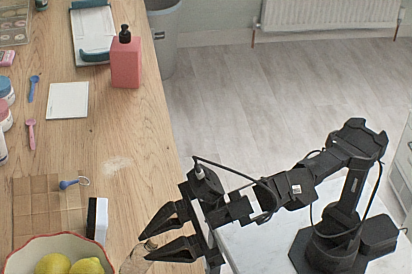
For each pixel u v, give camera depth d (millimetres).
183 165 2652
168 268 1176
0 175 1343
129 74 1568
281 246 1457
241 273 1393
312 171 952
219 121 2884
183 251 883
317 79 3177
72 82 1605
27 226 1231
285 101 3021
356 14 3296
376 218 1463
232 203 860
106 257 1084
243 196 867
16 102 1544
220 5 3208
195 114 2915
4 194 1300
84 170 1369
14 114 1507
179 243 851
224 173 2626
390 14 3335
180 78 3128
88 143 1437
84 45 1735
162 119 1514
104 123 1494
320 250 1350
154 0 3039
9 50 1696
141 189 1333
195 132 2818
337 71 3244
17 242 1197
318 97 3059
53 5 1932
